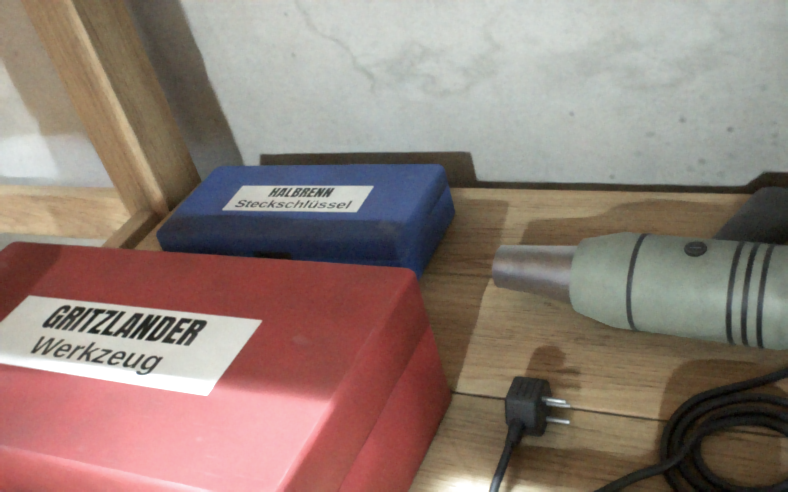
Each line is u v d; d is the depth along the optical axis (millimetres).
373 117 982
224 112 1066
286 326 596
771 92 790
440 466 635
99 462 531
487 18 853
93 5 926
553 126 899
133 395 575
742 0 750
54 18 924
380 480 582
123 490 526
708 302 627
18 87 1185
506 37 858
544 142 915
